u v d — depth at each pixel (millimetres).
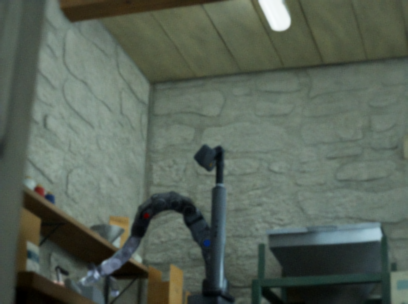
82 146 4331
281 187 4875
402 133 4772
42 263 3799
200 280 4817
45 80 3991
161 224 5023
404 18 4531
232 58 5056
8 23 687
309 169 4859
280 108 5052
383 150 4771
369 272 4147
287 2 4440
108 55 4744
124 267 4302
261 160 4974
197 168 5072
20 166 673
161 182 5111
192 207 2998
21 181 673
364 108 4896
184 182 5073
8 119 660
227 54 5011
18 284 2185
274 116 5050
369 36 4741
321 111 4964
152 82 5394
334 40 4803
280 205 4838
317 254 4104
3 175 646
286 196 4845
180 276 3548
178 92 5308
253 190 4921
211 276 2854
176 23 4689
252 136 5038
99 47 4621
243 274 4751
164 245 4967
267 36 4792
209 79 5275
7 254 641
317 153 4884
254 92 5148
